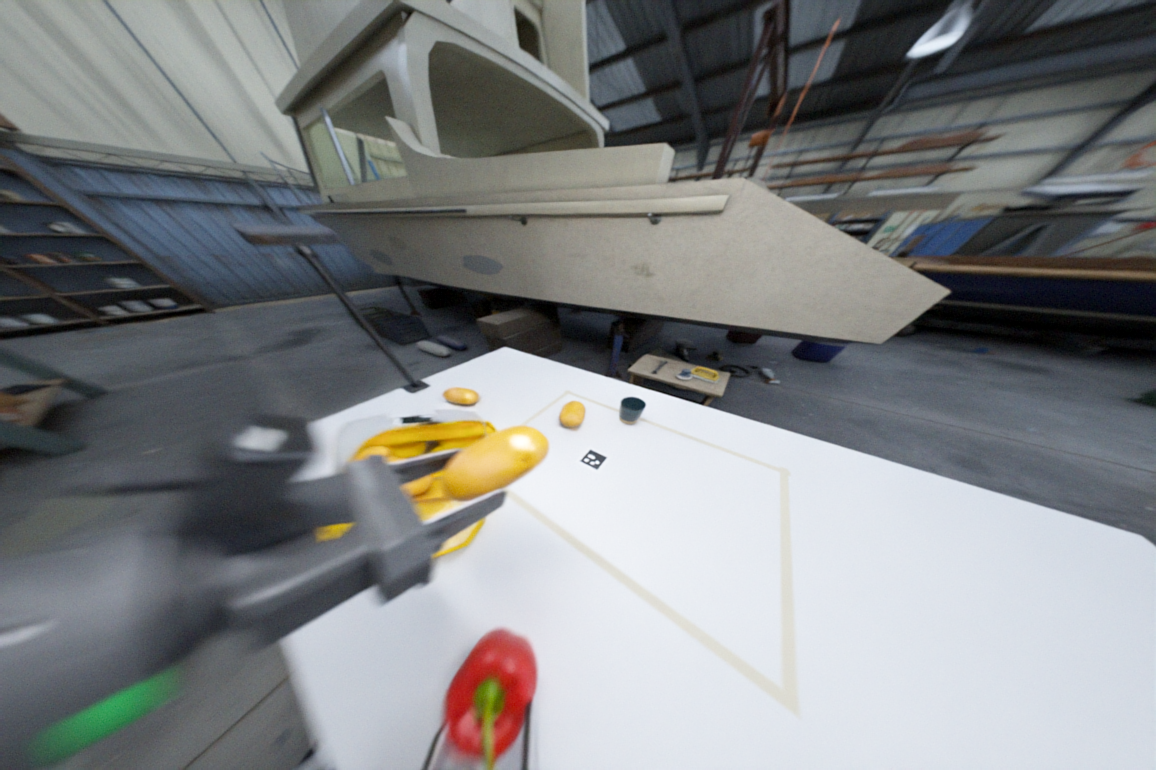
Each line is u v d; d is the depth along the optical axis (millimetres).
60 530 918
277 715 556
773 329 982
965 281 2092
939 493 413
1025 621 275
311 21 1356
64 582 73
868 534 357
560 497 411
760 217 762
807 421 1438
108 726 70
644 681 239
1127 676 240
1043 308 2005
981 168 5613
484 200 1154
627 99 6179
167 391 1777
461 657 254
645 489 424
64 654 66
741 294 947
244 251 4019
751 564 325
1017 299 2024
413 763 203
